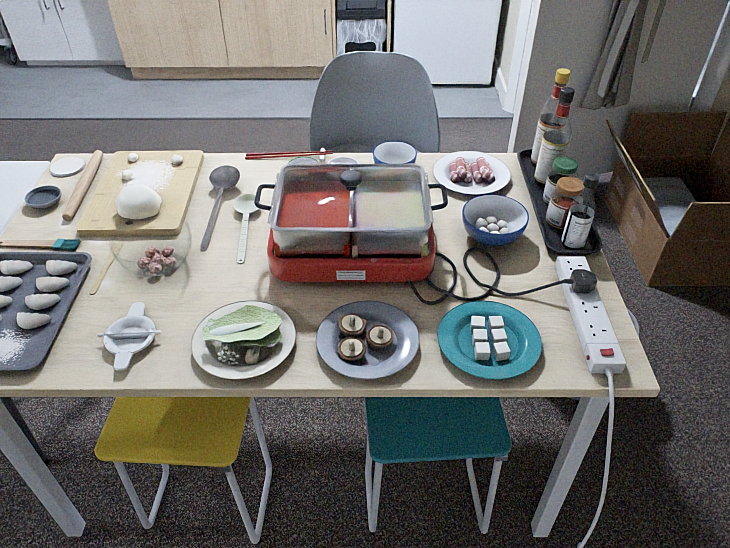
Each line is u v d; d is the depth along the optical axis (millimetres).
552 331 1229
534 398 2004
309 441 1891
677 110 2677
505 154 1701
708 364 2102
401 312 1245
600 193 2822
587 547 1654
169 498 1759
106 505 1744
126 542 1668
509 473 1811
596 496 1759
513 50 3158
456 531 1687
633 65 2364
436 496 1760
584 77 2416
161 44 3473
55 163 1662
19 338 1215
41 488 1488
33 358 1181
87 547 1659
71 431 1920
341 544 1662
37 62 3806
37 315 1228
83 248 1419
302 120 3315
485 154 1670
